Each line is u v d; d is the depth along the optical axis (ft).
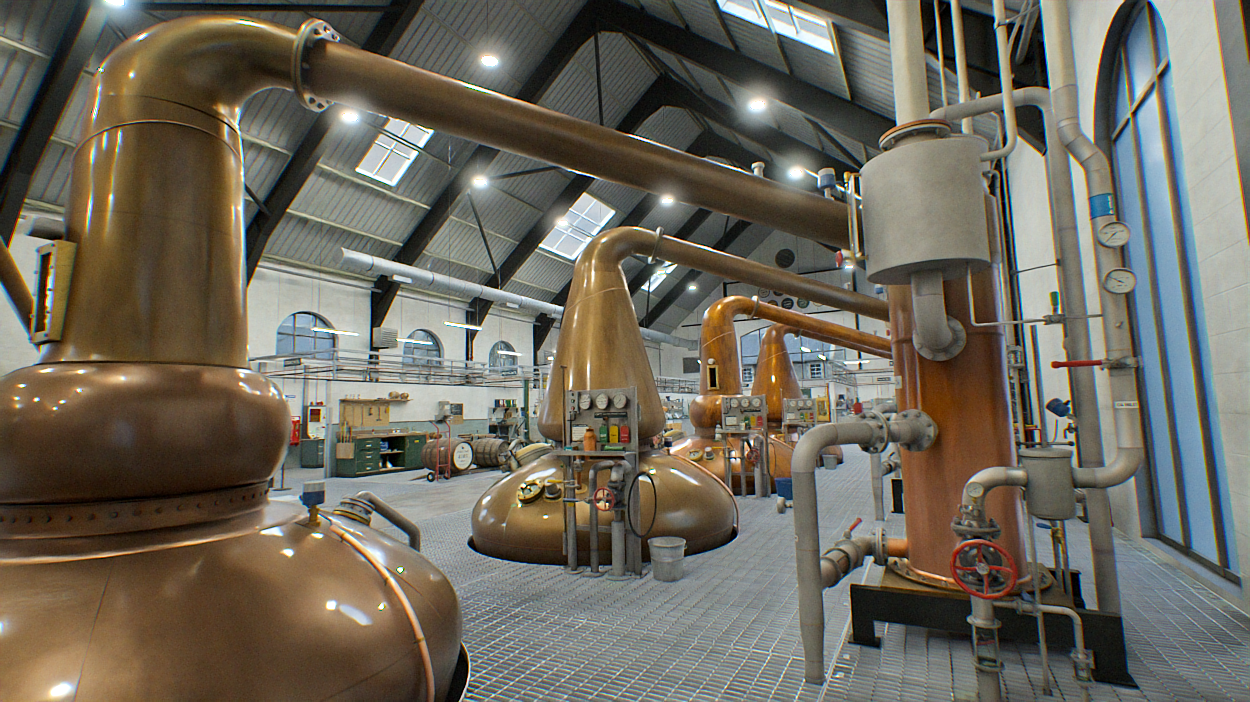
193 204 8.108
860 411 76.045
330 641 6.422
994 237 9.798
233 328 8.495
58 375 6.863
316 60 8.851
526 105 9.386
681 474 17.721
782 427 39.400
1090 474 7.121
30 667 5.061
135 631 5.590
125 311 7.443
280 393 8.869
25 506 6.704
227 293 8.438
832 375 63.073
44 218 7.399
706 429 30.233
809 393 102.414
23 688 4.909
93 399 6.765
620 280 19.755
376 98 9.101
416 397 46.859
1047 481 7.199
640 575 13.721
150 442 6.943
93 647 5.344
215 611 6.075
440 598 8.527
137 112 7.884
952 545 9.447
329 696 5.993
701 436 29.964
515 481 17.629
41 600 5.655
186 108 8.235
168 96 8.105
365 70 8.945
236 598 6.318
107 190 7.623
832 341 43.983
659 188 9.818
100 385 6.870
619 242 20.049
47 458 6.537
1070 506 7.120
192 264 7.998
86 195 7.621
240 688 5.543
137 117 7.870
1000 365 9.669
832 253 102.264
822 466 38.736
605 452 13.827
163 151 7.938
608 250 19.813
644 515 15.551
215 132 8.541
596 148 9.456
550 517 15.549
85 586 5.903
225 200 8.566
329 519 8.671
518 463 20.331
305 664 6.052
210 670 5.540
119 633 5.527
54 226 7.452
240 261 8.822
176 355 7.683
